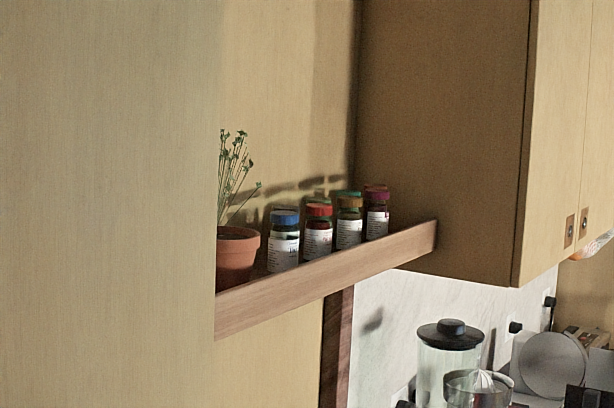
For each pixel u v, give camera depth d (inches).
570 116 75.49
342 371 76.56
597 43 80.67
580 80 76.99
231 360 63.83
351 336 77.11
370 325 80.23
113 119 30.41
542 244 72.86
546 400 102.96
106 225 30.76
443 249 71.81
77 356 30.30
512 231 68.84
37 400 28.94
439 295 92.58
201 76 34.03
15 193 27.22
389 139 72.97
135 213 31.92
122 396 32.46
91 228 30.17
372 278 79.39
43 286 28.64
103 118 30.00
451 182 70.82
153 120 32.10
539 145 69.08
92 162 29.83
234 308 49.84
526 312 118.62
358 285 77.36
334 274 58.72
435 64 70.28
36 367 28.76
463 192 70.43
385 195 68.23
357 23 72.46
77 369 30.36
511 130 67.94
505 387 89.26
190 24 33.10
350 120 73.40
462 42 68.97
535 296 121.14
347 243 64.99
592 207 85.51
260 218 64.40
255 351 66.25
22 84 26.89
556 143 72.86
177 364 34.95
